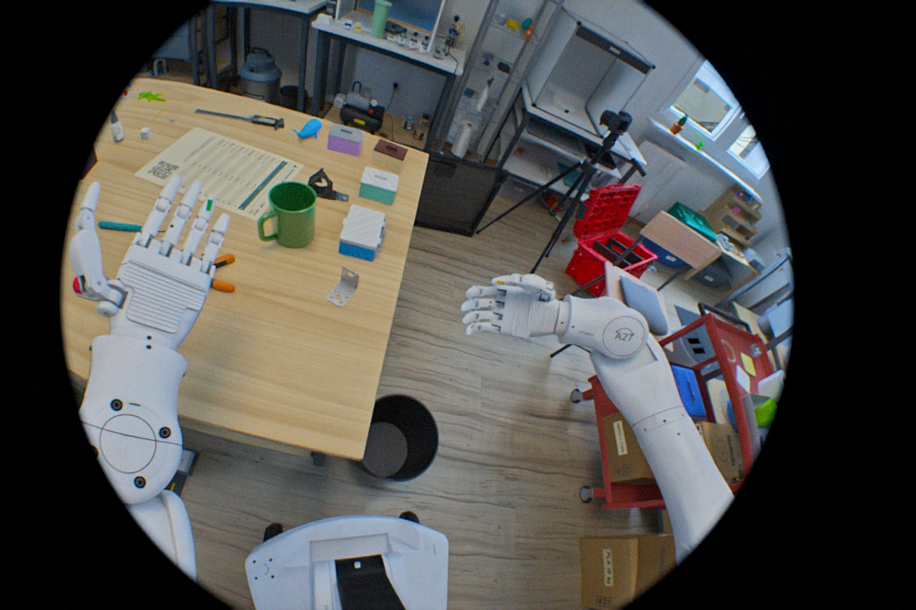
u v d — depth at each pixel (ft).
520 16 6.006
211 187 2.003
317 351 1.647
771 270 7.185
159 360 0.696
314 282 1.861
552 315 1.578
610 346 1.447
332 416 1.499
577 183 5.221
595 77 6.577
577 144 7.058
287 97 6.902
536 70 6.253
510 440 4.775
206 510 3.192
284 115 2.660
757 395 2.842
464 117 7.597
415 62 5.532
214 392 1.388
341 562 2.084
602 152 4.708
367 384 1.633
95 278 0.665
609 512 4.561
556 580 3.820
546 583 3.771
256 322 1.628
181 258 0.947
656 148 7.466
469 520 3.994
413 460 3.853
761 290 8.846
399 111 8.086
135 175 1.862
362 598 1.660
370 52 6.967
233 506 3.312
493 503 4.199
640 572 3.161
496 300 1.655
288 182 1.805
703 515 0.995
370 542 2.780
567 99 6.565
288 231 1.808
